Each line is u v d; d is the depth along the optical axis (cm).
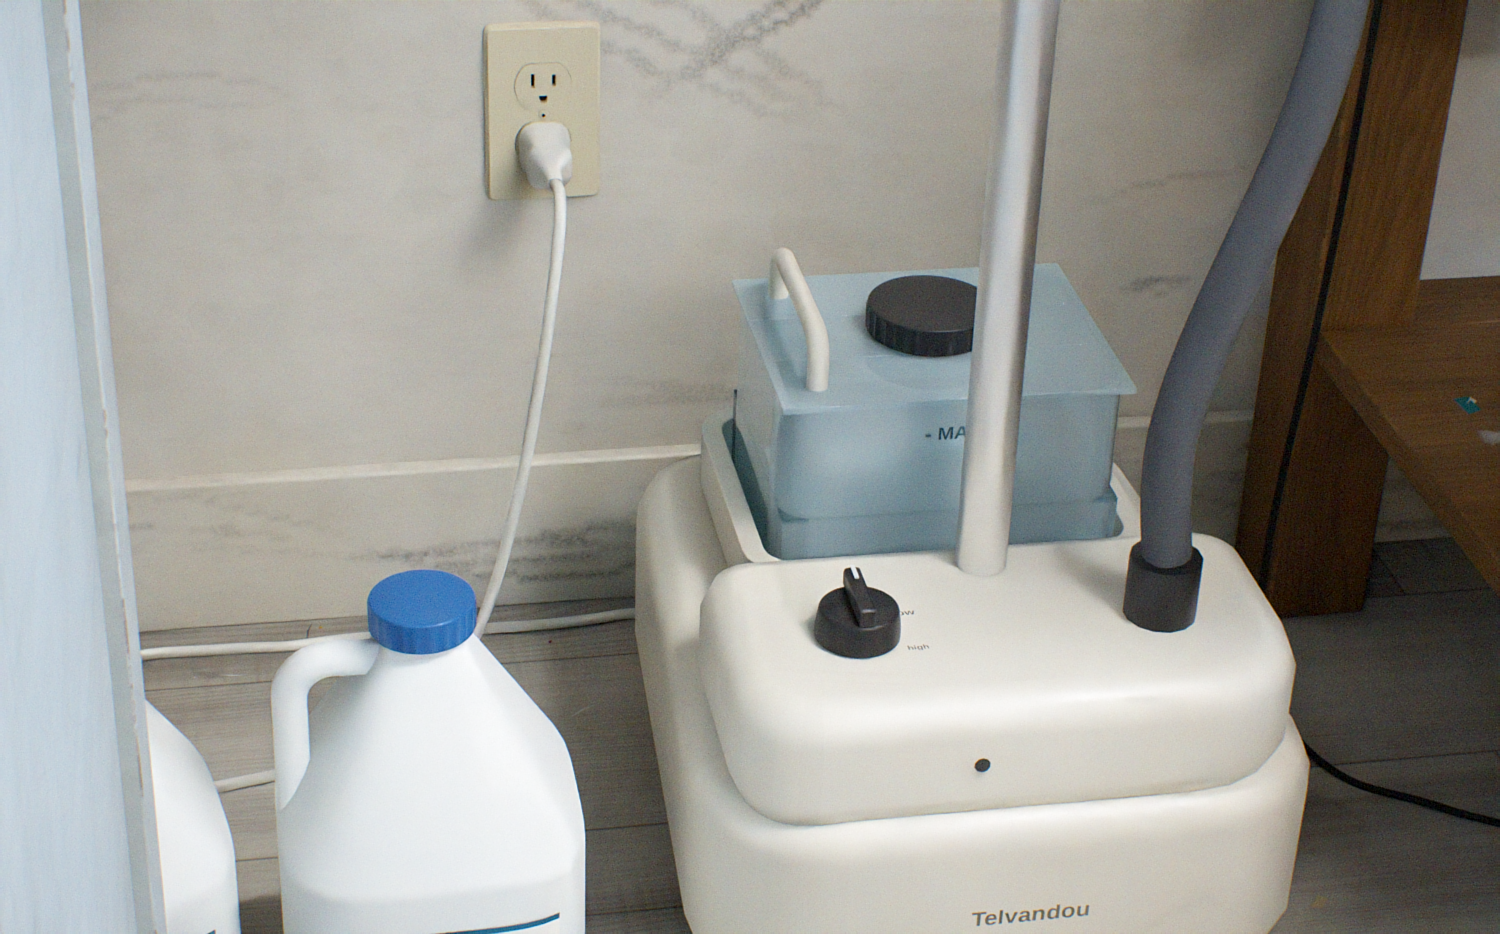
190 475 174.5
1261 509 183.4
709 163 170.2
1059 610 141.3
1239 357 184.8
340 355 172.2
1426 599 187.1
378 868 129.5
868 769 134.1
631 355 176.0
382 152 165.8
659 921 155.0
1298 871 160.9
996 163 132.4
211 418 172.7
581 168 168.1
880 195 173.5
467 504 177.7
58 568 82.3
